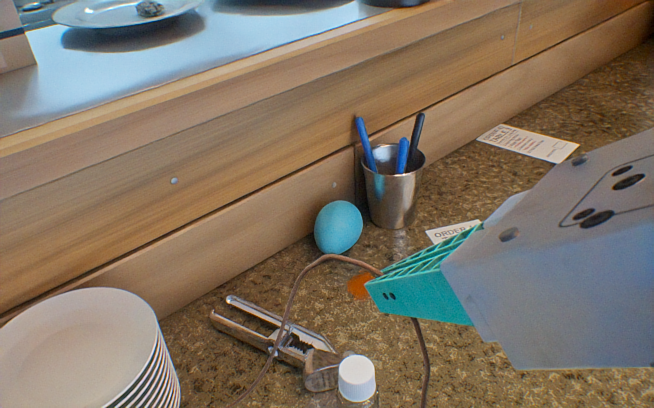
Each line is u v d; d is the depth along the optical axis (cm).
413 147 66.6
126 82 43.5
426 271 19.5
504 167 79.9
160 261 54.9
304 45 48.8
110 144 39.6
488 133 88.8
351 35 51.3
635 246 11.5
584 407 46.7
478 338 53.7
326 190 67.7
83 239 48.5
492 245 15.3
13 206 43.2
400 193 65.0
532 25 84.9
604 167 16.2
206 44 50.4
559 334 14.0
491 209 71.4
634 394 47.4
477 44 77.2
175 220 54.5
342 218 62.9
